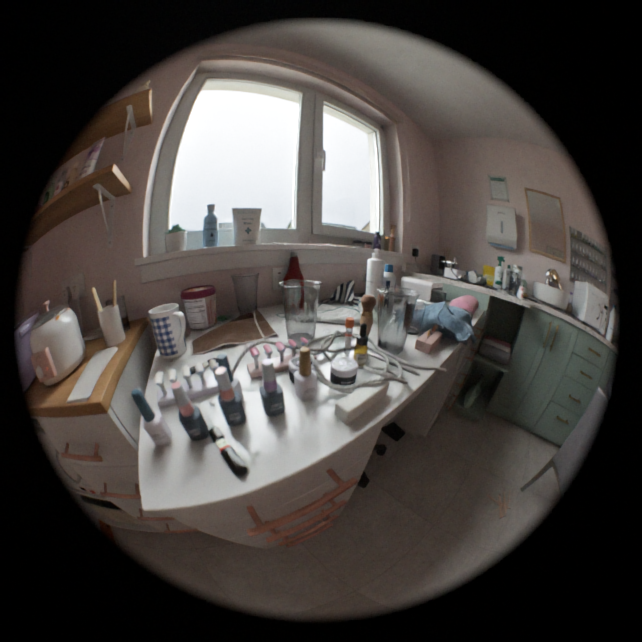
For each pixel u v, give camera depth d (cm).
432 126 86.5
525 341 67.6
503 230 87.5
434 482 58.3
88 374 15.4
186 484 11.1
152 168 33.0
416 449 81.5
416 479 63.2
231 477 13.6
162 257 44.5
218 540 30.2
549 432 36.6
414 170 105.0
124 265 38.2
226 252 57.2
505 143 46.9
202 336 42.1
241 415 20.7
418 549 25.1
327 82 45.2
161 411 19.8
